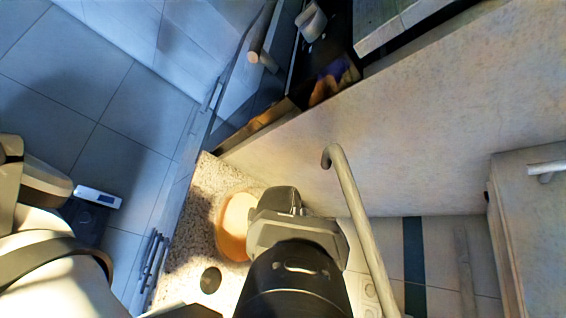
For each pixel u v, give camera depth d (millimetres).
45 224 119
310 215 768
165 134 1211
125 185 1019
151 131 1154
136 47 1051
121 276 943
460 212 474
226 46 941
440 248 499
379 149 323
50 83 845
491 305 386
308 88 250
